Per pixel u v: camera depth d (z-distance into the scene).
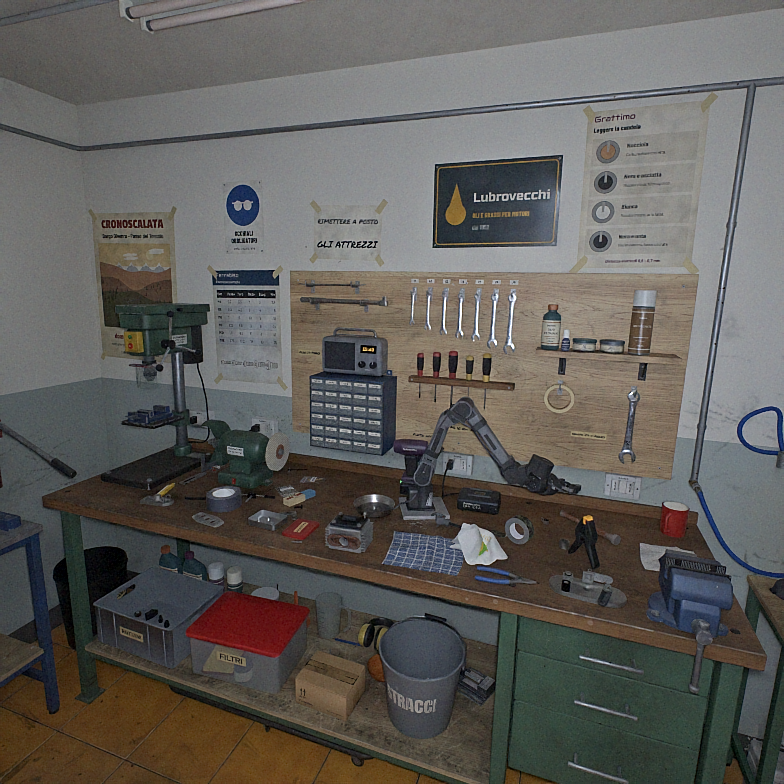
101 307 2.510
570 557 1.502
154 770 1.757
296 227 2.074
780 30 1.447
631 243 1.668
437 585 1.356
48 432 2.354
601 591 1.304
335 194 1.991
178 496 1.875
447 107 1.791
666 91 1.538
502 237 1.804
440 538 1.591
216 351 2.319
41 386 2.304
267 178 2.080
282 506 1.809
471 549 1.458
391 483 2.044
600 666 1.322
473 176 1.801
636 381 1.713
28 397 2.252
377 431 1.910
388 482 2.054
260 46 1.732
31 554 1.839
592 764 1.378
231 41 1.701
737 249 1.574
